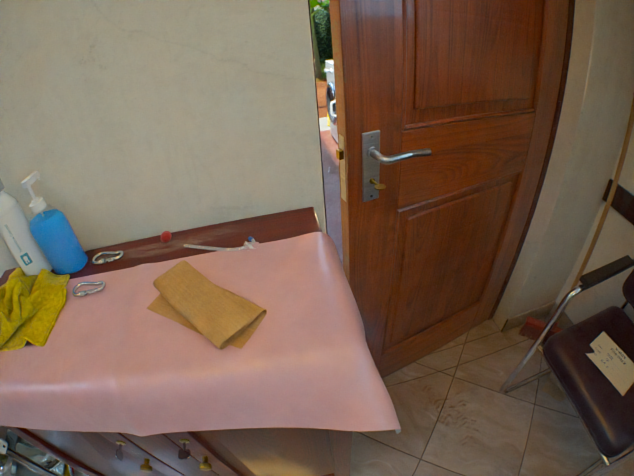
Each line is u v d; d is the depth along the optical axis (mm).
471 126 724
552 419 1032
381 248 835
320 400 391
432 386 1271
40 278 508
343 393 385
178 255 584
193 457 603
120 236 644
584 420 665
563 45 687
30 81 401
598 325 844
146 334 440
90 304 494
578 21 622
